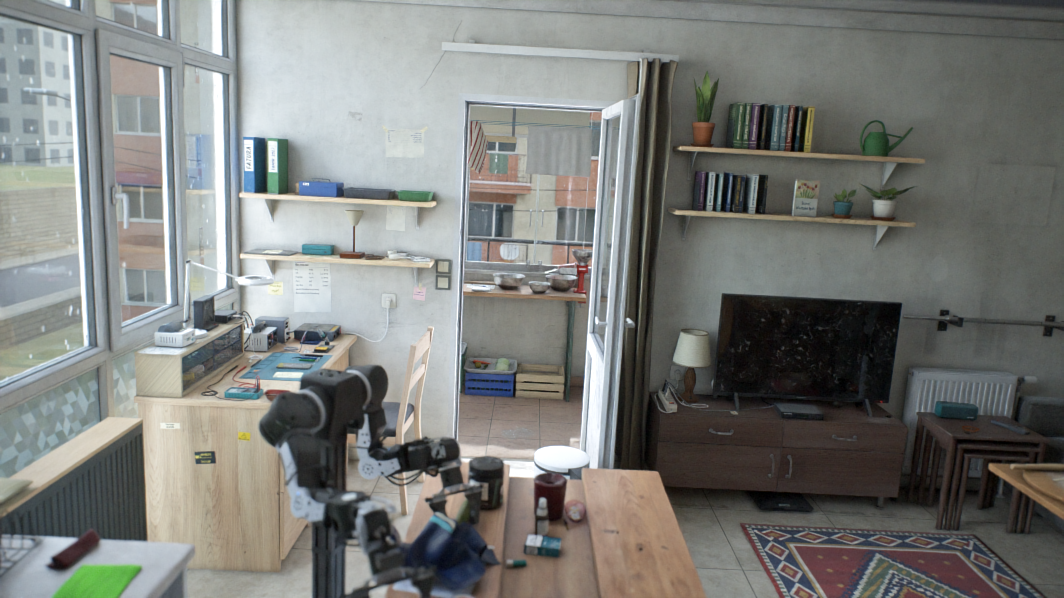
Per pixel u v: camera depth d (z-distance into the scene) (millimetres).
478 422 5090
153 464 3098
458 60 3998
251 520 3142
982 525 3967
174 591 1628
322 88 4022
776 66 4005
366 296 4218
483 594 1644
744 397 4292
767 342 4074
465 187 4167
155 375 3033
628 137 3272
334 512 1466
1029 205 4134
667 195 4122
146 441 3081
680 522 3821
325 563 1886
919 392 4184
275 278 4200
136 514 2836
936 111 4046
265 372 3440
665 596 1673
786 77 4015
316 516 1497
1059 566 3583
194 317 3371
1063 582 3441
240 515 3138
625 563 1802
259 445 3085
